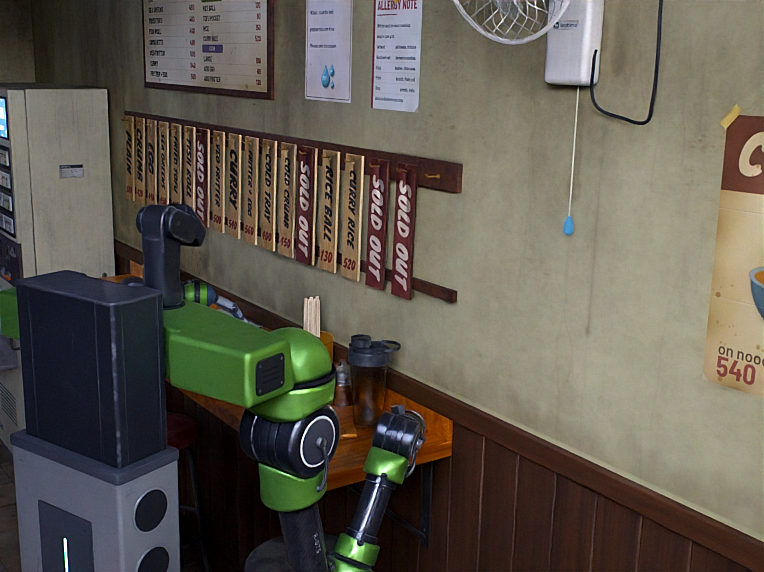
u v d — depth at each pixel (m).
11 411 3.850
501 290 1.895
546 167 1.753
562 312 1.763
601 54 1.615
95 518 1.362
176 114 3.091
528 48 1.755
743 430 1.473
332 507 2.555
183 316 1.440
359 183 2.218
